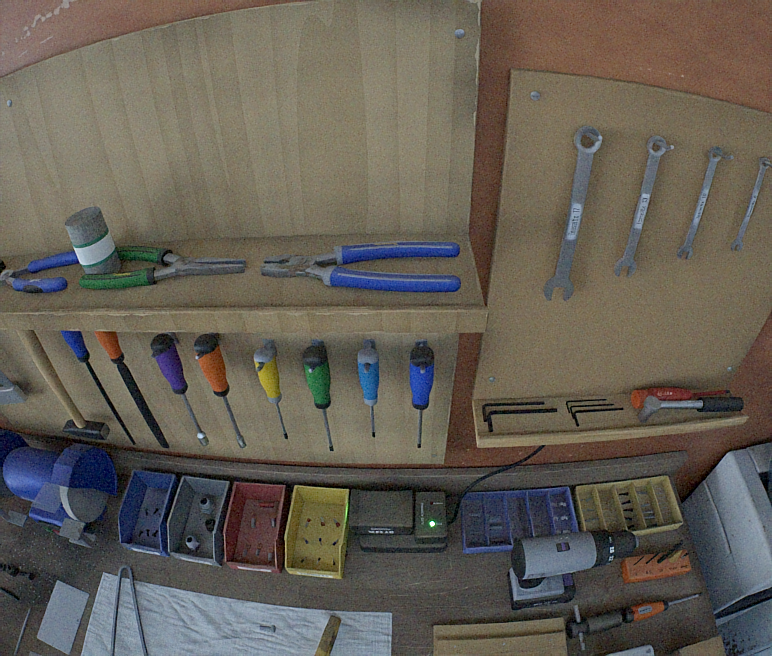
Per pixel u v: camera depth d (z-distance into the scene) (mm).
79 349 581
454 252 440
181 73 379
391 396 682
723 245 507
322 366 582
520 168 461
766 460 796
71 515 695
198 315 388
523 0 358
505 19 372
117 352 586
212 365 583
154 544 800
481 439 637
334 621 678
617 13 355
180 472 893
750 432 832
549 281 535
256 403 703
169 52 364
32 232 493
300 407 706
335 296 414
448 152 438
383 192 468
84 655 586
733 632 1035
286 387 675
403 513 785
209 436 775
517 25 375
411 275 404
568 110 415
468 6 342
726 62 367
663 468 865
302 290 422
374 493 818
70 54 350
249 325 394
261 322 392
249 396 693
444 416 713
